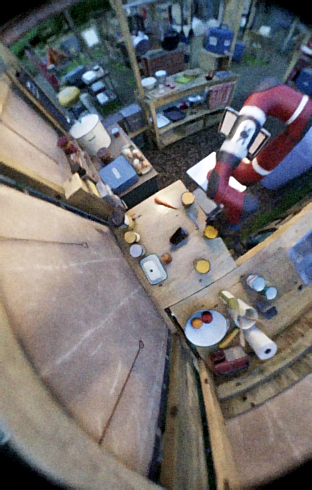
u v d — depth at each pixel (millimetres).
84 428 115
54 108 782
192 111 1455
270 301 687
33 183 338
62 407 122
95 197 580
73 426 90
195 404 400
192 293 772
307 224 678
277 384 380
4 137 276
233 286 738
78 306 324
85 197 555
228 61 803
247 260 738
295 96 181
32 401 80
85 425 121
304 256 786
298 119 218
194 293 777
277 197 1534
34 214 332
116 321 430
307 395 246
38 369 140
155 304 833
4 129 280
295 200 1450
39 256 288
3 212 227
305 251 788
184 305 772
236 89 1753
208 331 714
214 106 1275
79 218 598
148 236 840
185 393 413
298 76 1050
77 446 69
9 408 55
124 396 235
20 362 103
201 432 275
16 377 86
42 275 270
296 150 850
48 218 389
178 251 805
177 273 795
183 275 789
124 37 467
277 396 333
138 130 1440
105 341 326
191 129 1654
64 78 2110
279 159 380
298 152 843
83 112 2256
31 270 247
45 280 271
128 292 650
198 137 1780
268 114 257
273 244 716
